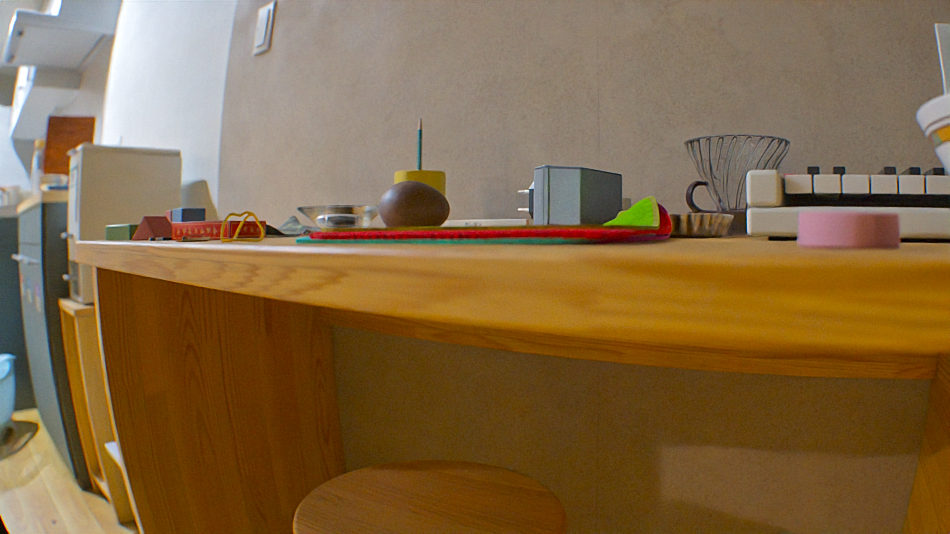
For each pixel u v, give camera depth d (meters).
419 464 0.661
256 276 0.285
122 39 1.680
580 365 0.751
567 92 0.747
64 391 0.993
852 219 0.202
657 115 0.692
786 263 0.163
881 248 0.201
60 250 1.012
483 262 0.212
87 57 1.897
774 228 0.342
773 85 0.624
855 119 0.581
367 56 0.920
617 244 0.275
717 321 0.173
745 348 0.622
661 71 0.687
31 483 0.894
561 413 0.767
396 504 0.546
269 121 1.064
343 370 0.969
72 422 1.003
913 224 0.300
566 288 0.197
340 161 0.953
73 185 0.955
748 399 0.650
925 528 0.436
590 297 0.193
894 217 0.202
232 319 0.774
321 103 0.979
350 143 0.940
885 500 0.565
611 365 0.731
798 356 0.593
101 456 0.900
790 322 0.163
